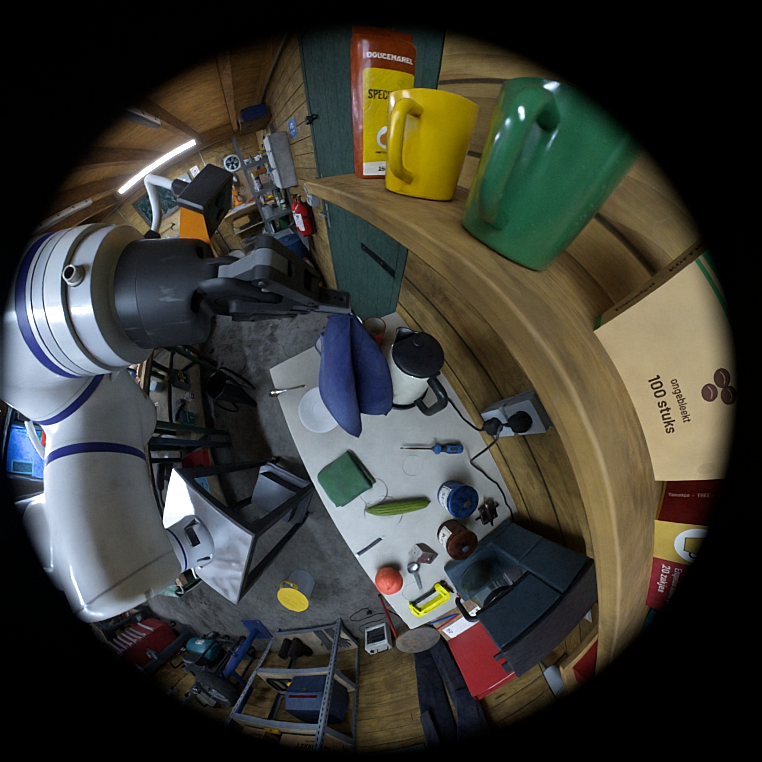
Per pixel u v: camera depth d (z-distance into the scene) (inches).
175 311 2.21
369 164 4.75
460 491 14.25
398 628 28.32
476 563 12.49
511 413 11.00
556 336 2.04
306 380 21.94
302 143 16.62
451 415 20.30
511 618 4.13
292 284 3.18
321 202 28.82
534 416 8.92
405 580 13.51
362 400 14.84
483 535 14.96
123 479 2.01
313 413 20.29
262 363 62.31
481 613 5.95
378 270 26.76
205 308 3.18
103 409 2.08
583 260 3.59
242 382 59.76
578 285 2.89
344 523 16.29
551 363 1.97
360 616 31.21
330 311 5.73
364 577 37.57
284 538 28.78
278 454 51.32
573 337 2.07
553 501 9.78
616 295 2.84
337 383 9.52
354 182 5.18
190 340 3.01
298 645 20.71
